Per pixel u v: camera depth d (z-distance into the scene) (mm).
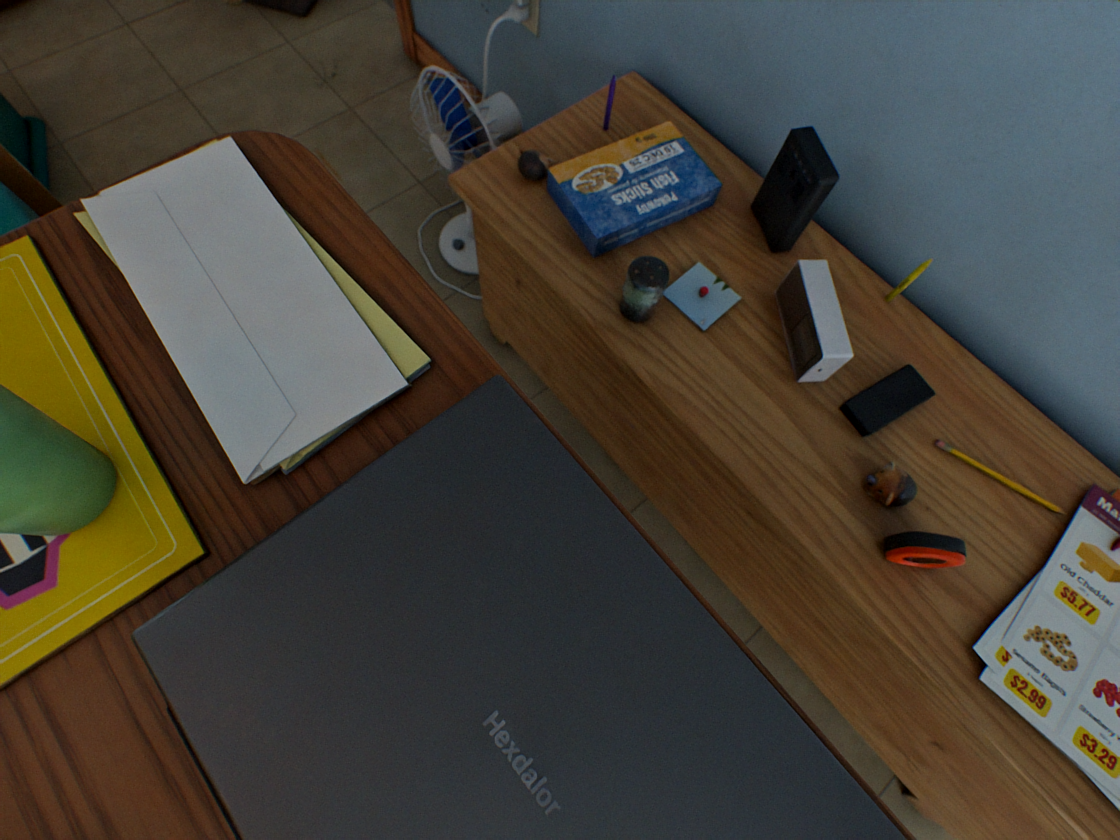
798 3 670
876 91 660
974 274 697
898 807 925
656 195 752
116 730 274
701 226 787
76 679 281
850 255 781
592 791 256
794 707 293
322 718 261
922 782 817
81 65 1450
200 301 352
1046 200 592
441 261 1281
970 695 577
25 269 362
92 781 266
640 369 698
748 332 726
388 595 283
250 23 1539
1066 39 508
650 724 267
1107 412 670
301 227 382
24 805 261
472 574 288
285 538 291
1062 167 565
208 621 274
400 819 248
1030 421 698
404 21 1418
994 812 698
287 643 272
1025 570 628
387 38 1544
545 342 960
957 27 565
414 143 1408
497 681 271
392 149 1397
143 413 334
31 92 1407
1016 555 634
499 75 1256
